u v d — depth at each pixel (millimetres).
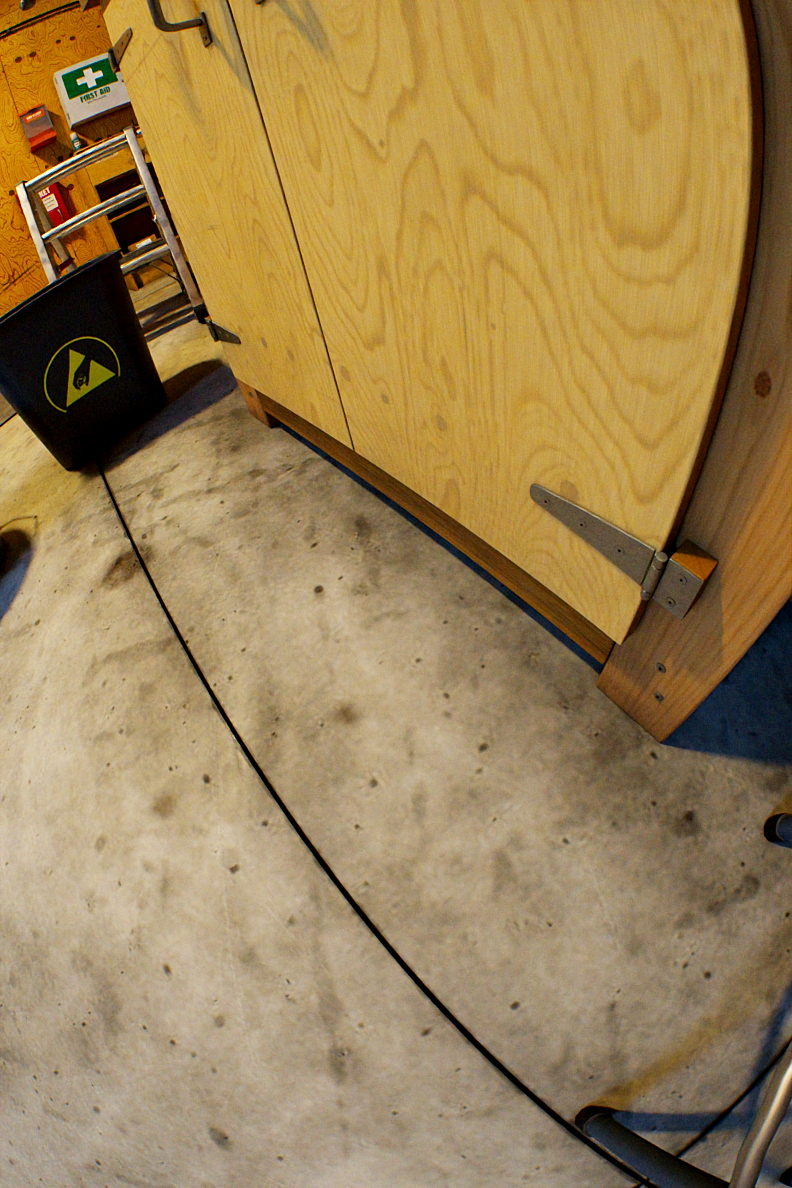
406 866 373
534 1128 210
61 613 629
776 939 251
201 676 534
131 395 865
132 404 880
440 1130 223
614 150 109
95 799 449
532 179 148
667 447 196
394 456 442
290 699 485
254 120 227
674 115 79
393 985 313
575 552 310
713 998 241
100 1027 295
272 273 384
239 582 591
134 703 514
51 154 1353
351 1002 308
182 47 182
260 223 334
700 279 126
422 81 133
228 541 640
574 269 170
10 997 306
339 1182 193
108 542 701
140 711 507
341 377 422
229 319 550
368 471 568
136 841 416
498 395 274
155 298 1764
